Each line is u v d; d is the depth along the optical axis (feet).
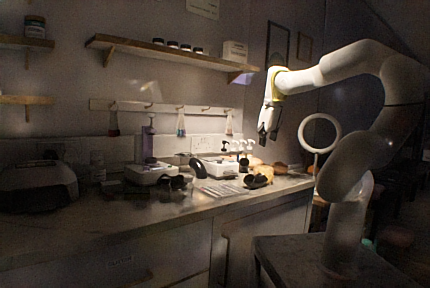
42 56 2.756
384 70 1.721
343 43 7.379
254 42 4.978
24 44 2.348
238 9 4.491
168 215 2.197
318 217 4.312
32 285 1.584
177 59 3.613
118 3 3.188
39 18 2.445
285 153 6.263
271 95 2.994
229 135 4.612
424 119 18.742
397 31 10.452
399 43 11.418
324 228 5.426
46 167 2.229
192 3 3.872
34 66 2.722
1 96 2.299
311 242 2.807
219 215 2.627
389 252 6.980
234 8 4.429
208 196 2.737
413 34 10.434
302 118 6.510
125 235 1.892
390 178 10.543
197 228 2.460
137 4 3.348
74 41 2.945
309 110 6.672
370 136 1.757
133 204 2.401
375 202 7.400
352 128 8.684
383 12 8.743
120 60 3.341
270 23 5.112
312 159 7.133
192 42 4.000
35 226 1.813
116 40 2.789
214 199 2.654
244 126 5.173
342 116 7.996
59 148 2.870
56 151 2.854
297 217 3.681
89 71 3.119
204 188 3.009
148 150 3.218
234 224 2.802
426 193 13.083
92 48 3.064
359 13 7.914
